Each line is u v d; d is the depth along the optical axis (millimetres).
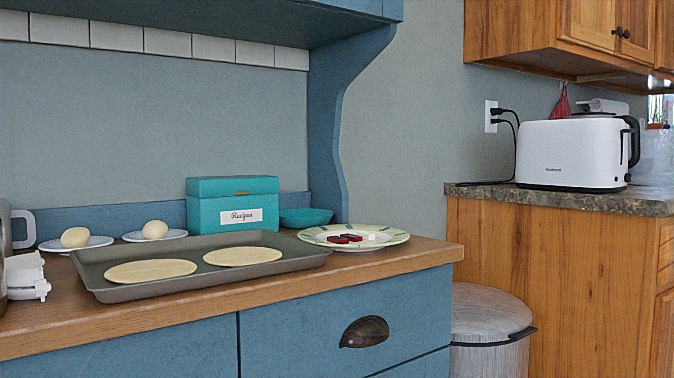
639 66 1599
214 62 987
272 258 695
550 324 1197
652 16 1598
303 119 1132
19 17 757
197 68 966
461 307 1054
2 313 459
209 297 543
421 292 787
